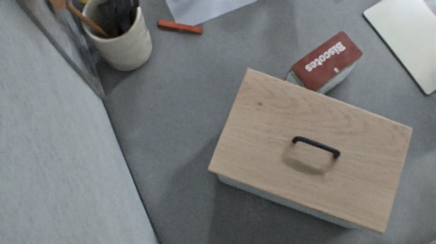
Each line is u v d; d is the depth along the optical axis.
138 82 0.952
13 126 0.354
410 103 0.932
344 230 0.865
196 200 0.885
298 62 0.820
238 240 0.863
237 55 0.966
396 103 0.933
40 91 0.483
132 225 0.687
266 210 0.878
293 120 0.754
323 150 0.740
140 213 0.813
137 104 0.939
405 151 0.737
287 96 0.765
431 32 0.970
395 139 0.743
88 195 0.505
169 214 0.878
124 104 0.940
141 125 0.927
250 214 0.876
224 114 0.931
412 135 0.913
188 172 0.900
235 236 0.865
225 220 0.874
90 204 0.497
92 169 0.584
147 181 0.896
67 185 0.440
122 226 0.612
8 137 0.333
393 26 0.974
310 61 0.821
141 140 0.919
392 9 0.986
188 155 0.909
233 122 0.755
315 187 0.724
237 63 0.961
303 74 0.814
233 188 0.890
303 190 0.723
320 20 0.986
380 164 0.732
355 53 0.824
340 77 0.877
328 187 0.723
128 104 0.940
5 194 0.285
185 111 0.934
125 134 0.923
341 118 0.754
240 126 0.753
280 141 0.745
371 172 0.729
